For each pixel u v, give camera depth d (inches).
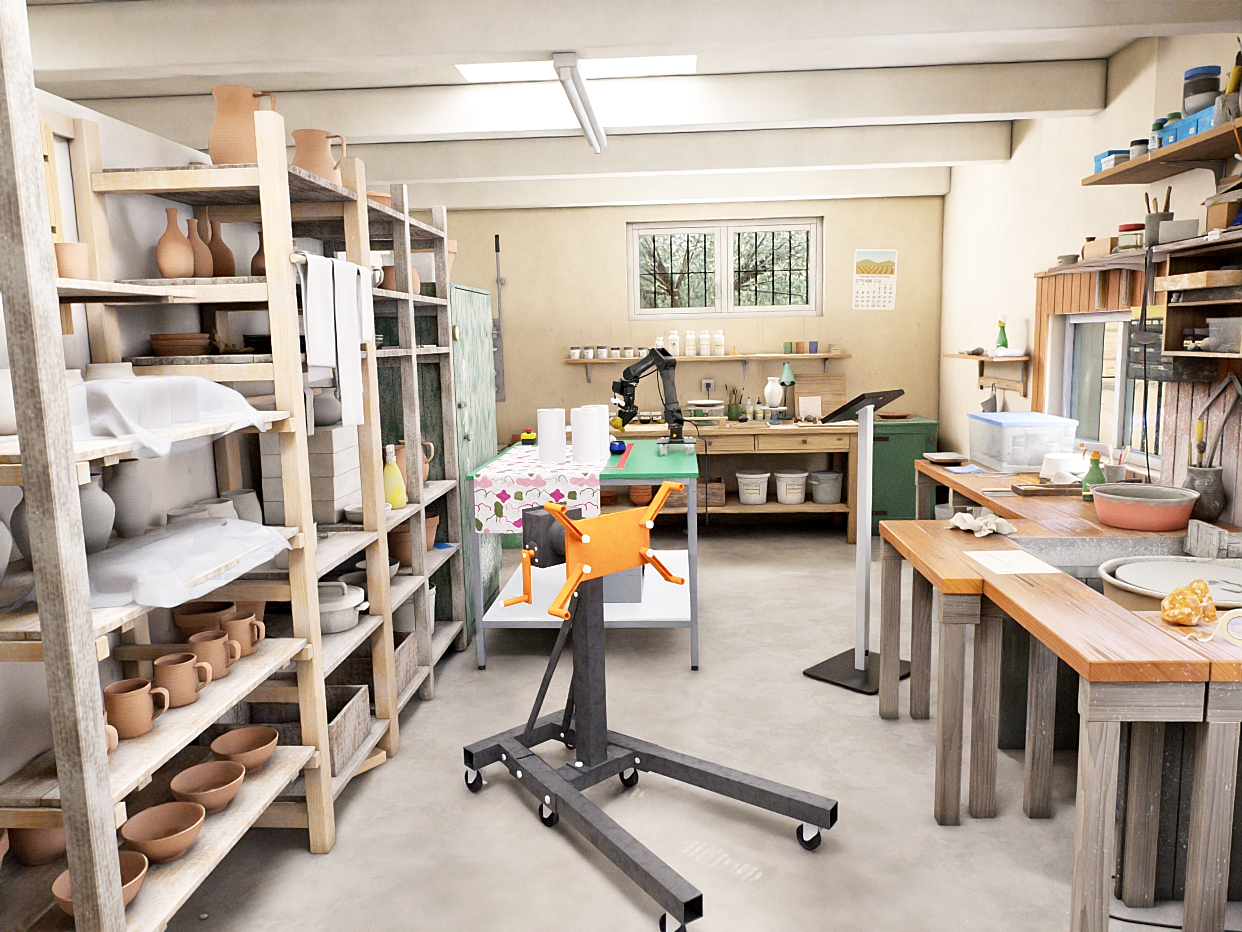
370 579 114.14
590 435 155.25
